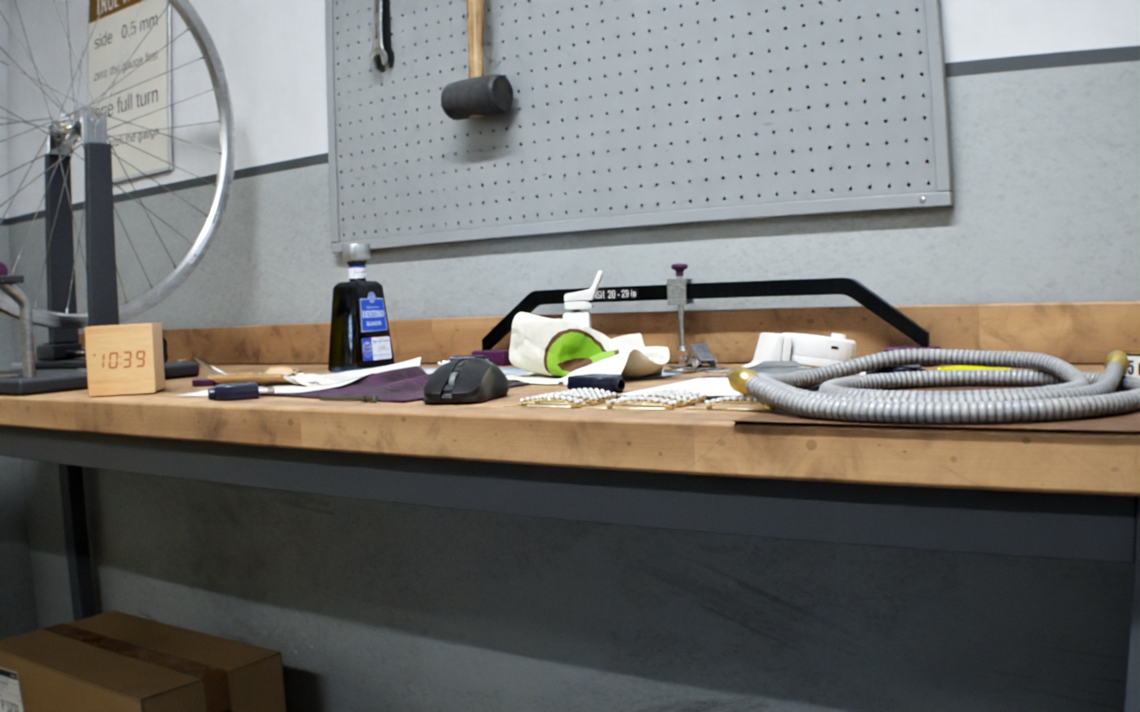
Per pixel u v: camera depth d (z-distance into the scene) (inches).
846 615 55.94
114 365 52.68
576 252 63.90
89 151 64.11
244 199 80.46
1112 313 46.36
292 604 80.83
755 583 58.88
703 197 58.23
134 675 69.27
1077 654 48.98
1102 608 48.19
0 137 100.91
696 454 32.42
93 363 52.48
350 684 77.93
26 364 57.00
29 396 55.34
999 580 51.12
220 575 85.68
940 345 51.26
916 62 50.88
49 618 103.18
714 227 58.69
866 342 53.43
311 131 75.83
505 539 68.57
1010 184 49.41
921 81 50.84
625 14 59.99
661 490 34.81
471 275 68.49
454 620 71.58
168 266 86.53
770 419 31.39
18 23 99.43
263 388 48.09
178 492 88.03
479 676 70.74
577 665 66.14
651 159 59.85
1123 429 25.42
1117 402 27.91
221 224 82.22
